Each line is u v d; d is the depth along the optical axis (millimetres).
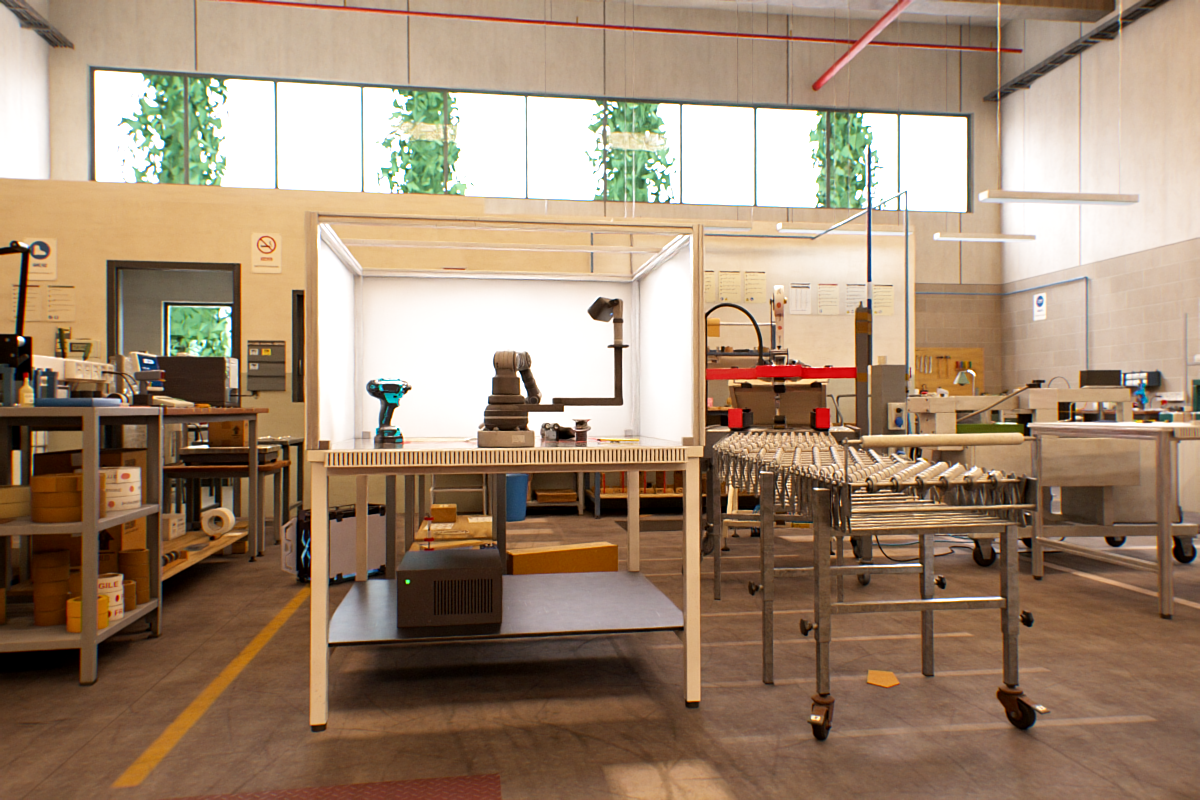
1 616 3061
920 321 12053
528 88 11252
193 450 5286
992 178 12236
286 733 2406
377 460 2407
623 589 3156
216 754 2268
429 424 3442
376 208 7440
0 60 9353
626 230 2556
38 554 3024
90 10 10466
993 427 4949
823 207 11931
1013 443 2307
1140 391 8912
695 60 11596
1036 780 2098
